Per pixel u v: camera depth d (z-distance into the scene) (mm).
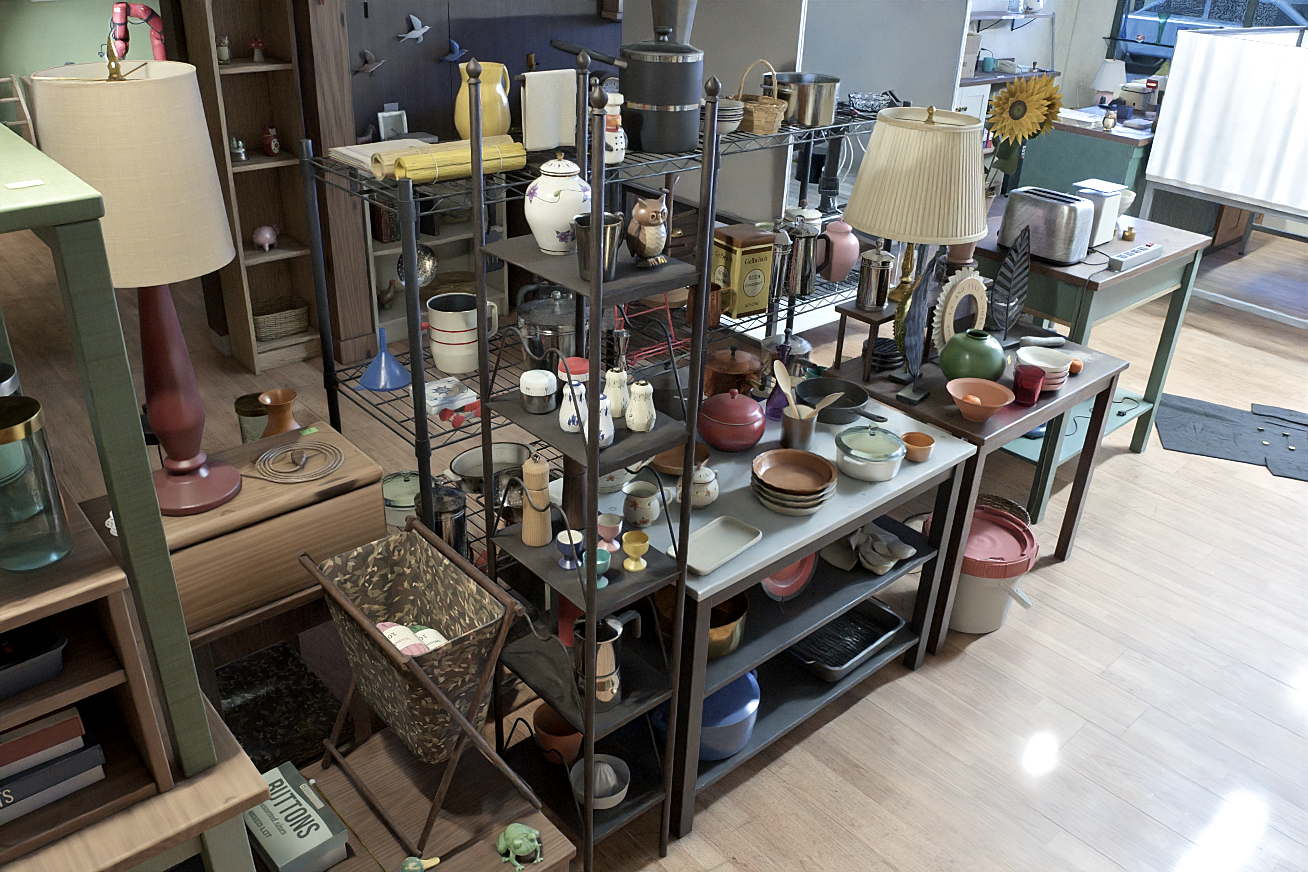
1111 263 3167
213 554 1612
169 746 1234
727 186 4125
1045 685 2725
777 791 2360
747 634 2243
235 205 3945
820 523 2120
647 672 1998
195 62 3817
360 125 4464
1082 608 3044
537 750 2176
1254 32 5517
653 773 2238
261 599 1705
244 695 2138
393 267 4827
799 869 2164
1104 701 2675
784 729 2376
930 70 4485
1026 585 3141
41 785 1102
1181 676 2775
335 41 3858
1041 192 3233
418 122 4649
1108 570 3231
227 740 1249
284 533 1688
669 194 2651
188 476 1626
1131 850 2232
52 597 992
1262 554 3347
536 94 1942
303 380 4250
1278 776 2443
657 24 2442
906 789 2379
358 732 2470
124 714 1196
